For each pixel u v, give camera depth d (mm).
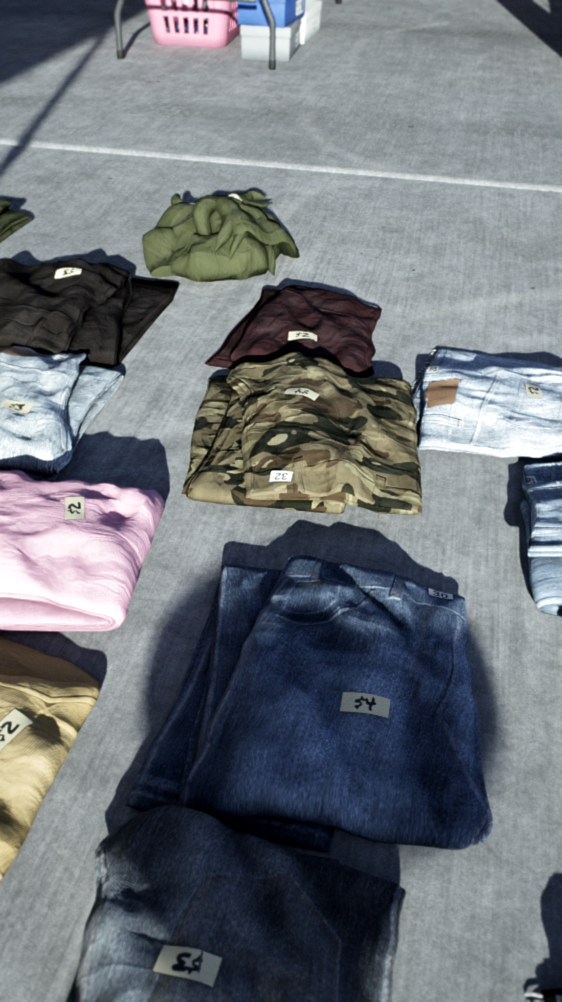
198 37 3795
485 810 894
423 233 2172
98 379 1538
